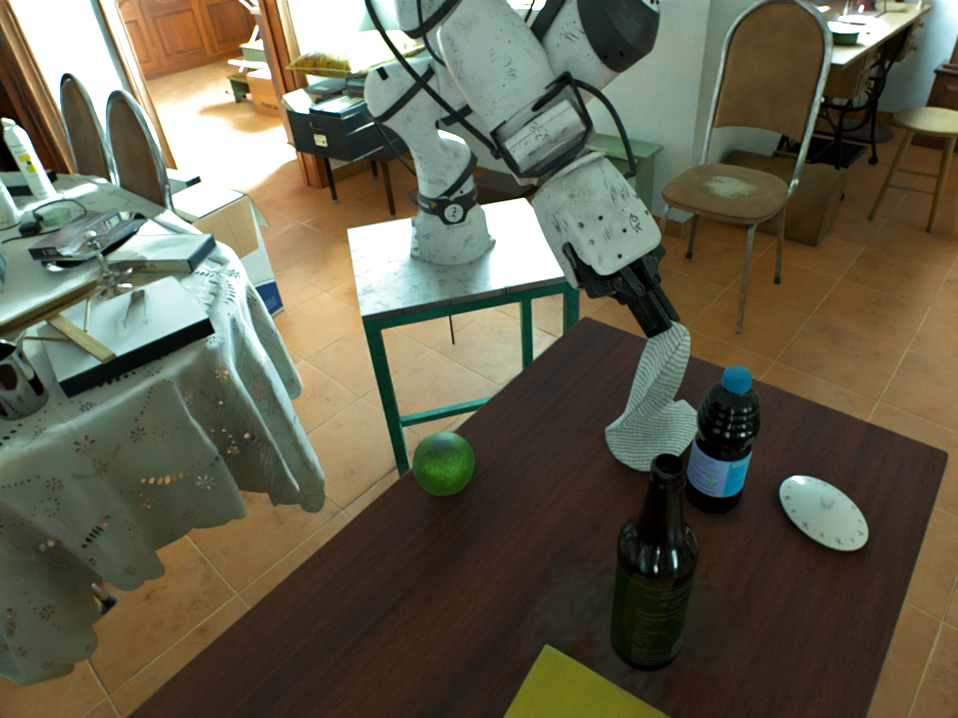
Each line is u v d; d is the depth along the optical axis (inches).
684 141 101.29
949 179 123.96
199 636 57.31
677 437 27.49
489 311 96.84
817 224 103.55
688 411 28.74
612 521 24.86
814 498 24.28
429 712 19.55
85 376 39.41
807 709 18.80
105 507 39.09
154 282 47.87
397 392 83.10
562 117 19.93
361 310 46.04
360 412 80.48
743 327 89.30
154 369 41.11
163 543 45.63
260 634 21.99
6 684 54.43
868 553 22.87
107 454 39.03
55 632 40.35
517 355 87.66
